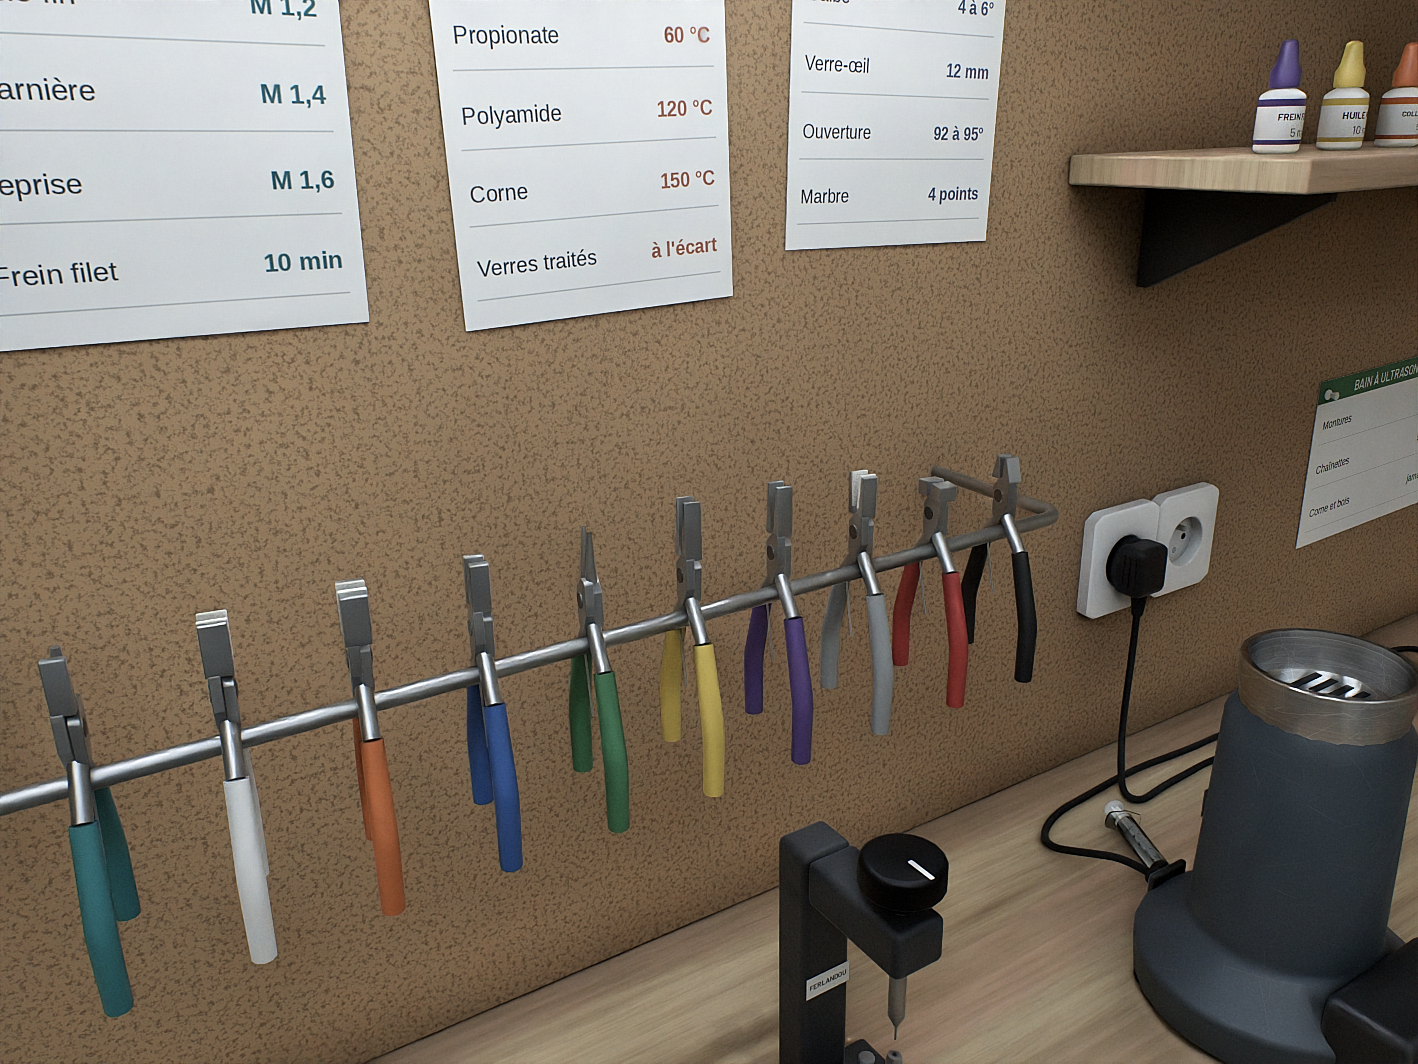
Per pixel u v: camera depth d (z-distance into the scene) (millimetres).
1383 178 618
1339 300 912
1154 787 858
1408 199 923
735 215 592
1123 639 885
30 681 475
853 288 647
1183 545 890
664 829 687
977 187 674
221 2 442
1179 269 743
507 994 658
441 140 502
